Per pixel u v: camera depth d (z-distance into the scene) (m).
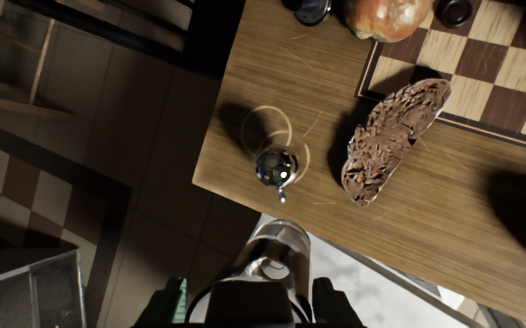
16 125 1.689
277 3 0.500
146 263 1.479
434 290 0.926
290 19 0.495
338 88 0.478
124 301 1.524
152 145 1.448
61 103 1.594
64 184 1.606
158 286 1.465
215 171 0.541
